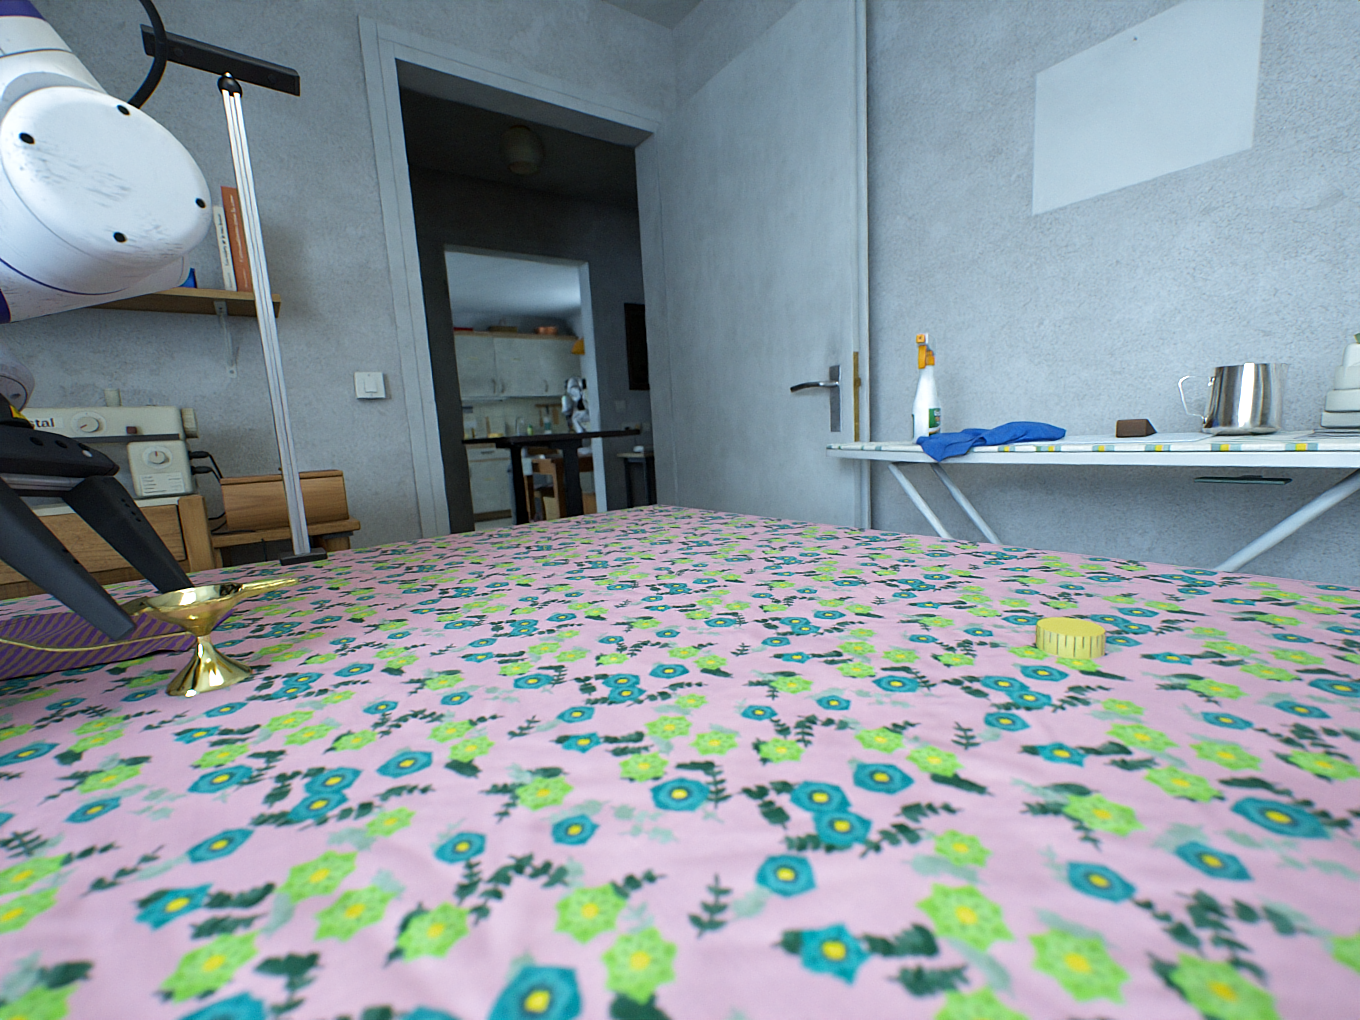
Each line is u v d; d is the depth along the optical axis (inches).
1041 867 8.70
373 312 69.11
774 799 10.60
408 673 17.42
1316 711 12.56
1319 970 6.95
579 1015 6.88
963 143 57.09
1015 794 10.38
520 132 107.15
